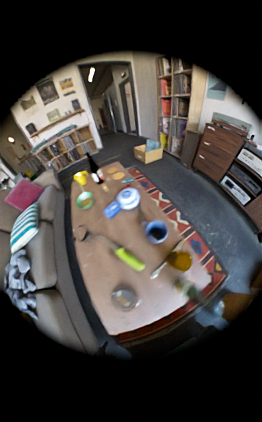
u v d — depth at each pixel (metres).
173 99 0.722
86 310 0.432
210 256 0.564
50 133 1.297
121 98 1.924
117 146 2.245
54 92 0.635
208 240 0.654
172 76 0.419
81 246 0.396
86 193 0.544
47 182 0.823
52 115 1.001
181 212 0.869
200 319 0.266
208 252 0.590
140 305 0.225
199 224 0.763
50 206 0.678
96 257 0.360
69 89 0.748
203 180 1.097
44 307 0.180
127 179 0.613
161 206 0.947
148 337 0.261
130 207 0.466
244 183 0.525
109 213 0.466
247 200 0.530
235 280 0.348
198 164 1.023
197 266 0.273
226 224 0.683
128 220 0.450
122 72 0.978
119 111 2.629
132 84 1.122
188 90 0.511
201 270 0.258
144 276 0.295
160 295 0.239
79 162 1.958
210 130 0.591
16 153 1.629
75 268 0.674
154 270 0.303
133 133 3.092
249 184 0.460
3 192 0.420
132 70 0.771
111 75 1.656
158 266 0.310
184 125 0.984
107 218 0.472
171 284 0.257
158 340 0.229
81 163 1.969
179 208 0.899
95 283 0.291
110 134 3.671
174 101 0.736
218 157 0.692
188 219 0.812
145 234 0.397
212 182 1.054
